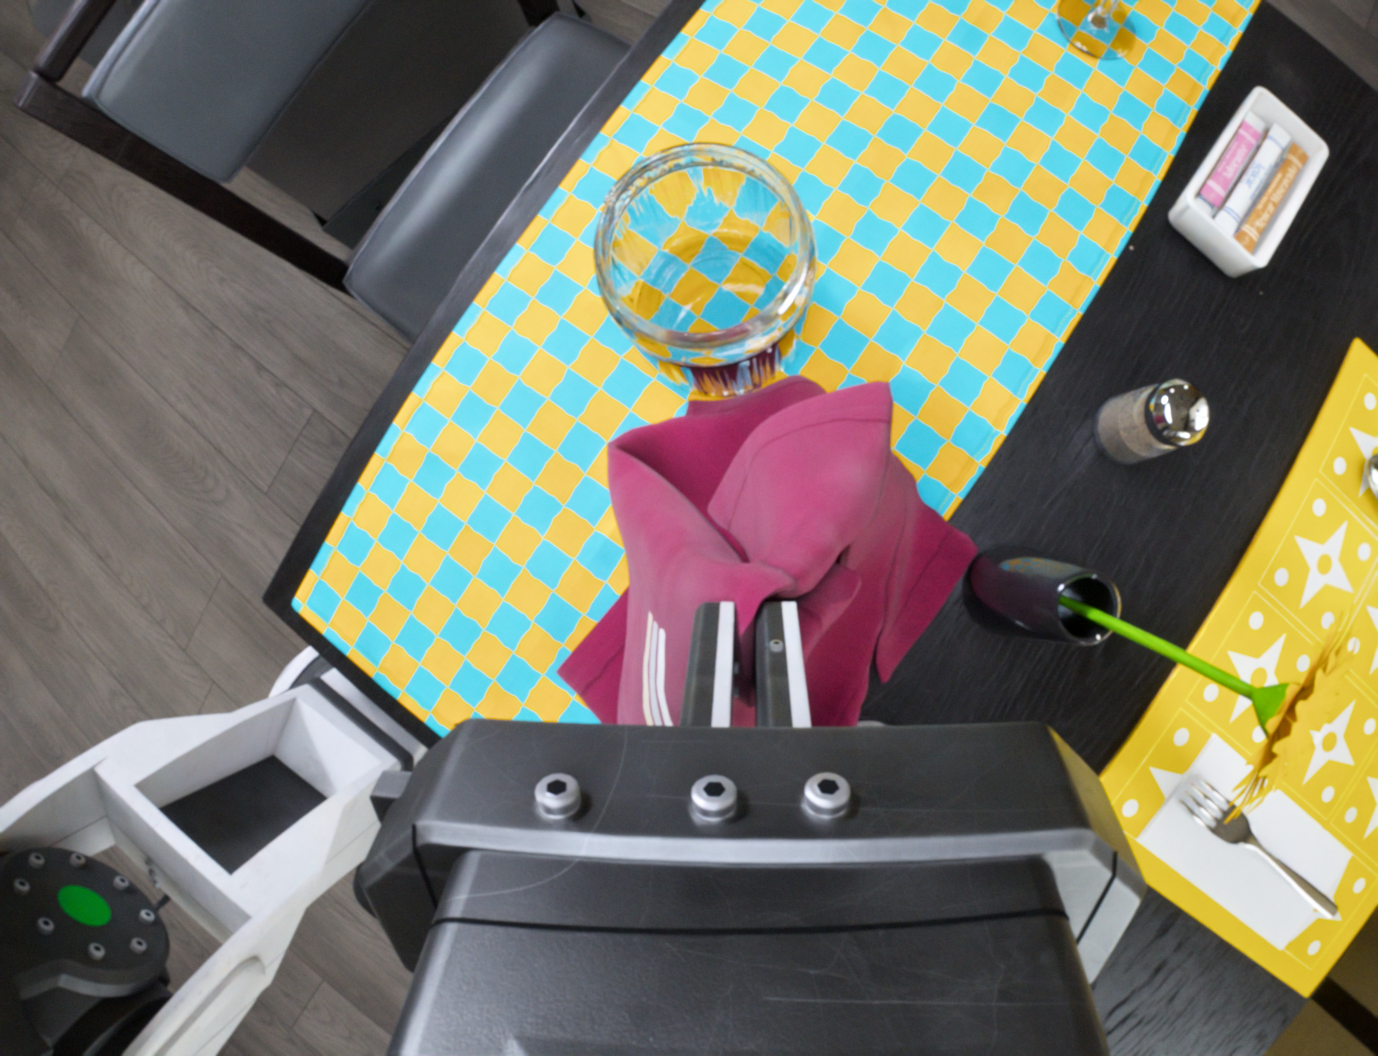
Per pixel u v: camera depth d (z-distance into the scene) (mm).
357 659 482
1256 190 379
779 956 79
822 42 443
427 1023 72
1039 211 424
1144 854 405
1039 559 349
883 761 103
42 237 1438
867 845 91
